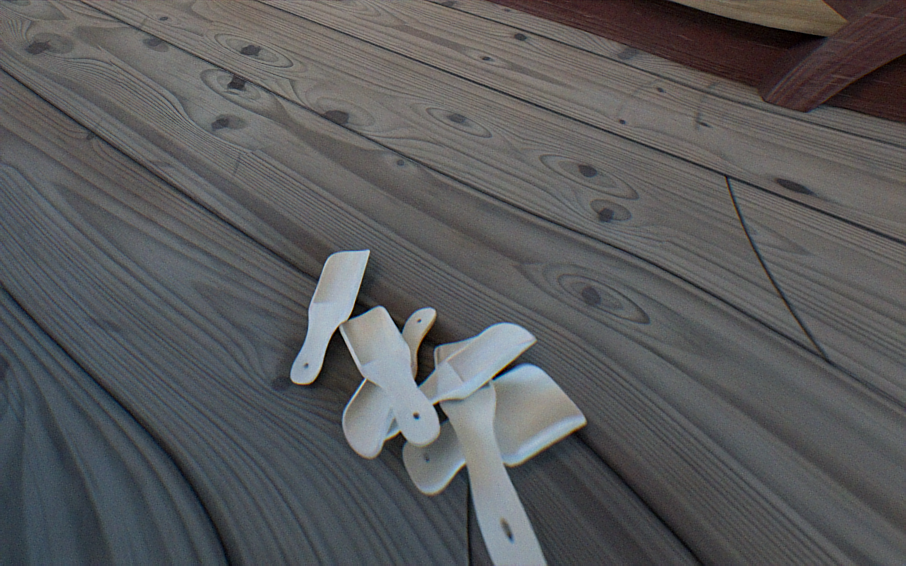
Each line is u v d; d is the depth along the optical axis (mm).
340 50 584
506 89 529
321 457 243
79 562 224
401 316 319
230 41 594
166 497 231
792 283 347
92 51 570
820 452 284
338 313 302
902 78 490
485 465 223
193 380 278
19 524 232
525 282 336
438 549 227
